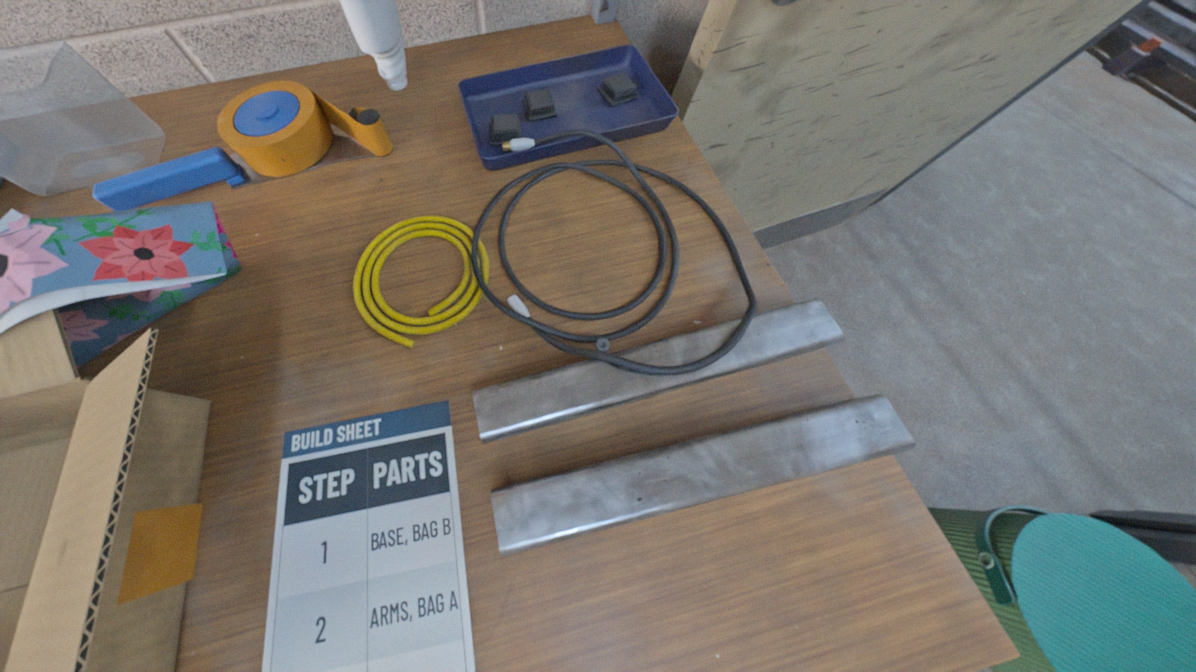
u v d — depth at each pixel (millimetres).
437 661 256
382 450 318
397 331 367
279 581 280
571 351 323
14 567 287
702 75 523
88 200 458
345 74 551
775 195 970
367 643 262
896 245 1377
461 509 297
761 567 273
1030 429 1088
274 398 342
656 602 267
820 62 579
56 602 167
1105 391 1127
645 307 368
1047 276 1300
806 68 580
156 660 246
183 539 282
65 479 211
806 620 259
